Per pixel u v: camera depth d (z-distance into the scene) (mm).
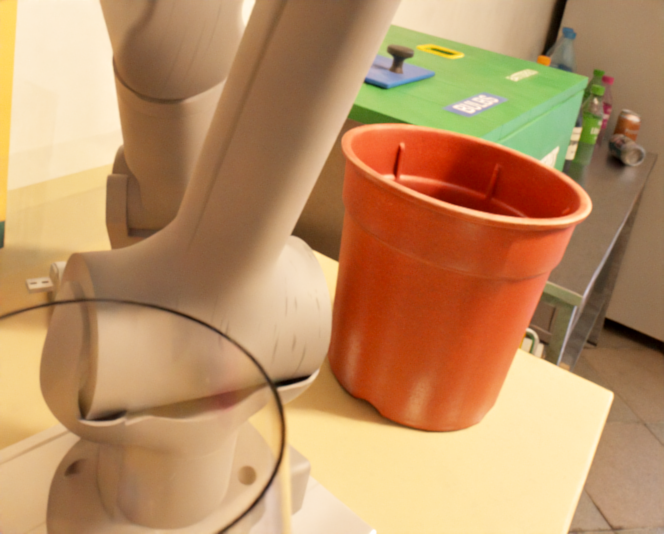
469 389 436
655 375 2133
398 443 428
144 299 273
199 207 263
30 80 656
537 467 428
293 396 316
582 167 1858
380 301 436
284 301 298
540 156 912
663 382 2103
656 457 1761
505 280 412
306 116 233
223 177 252
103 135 756
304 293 309
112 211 435
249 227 257
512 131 737
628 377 2099
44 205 645
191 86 355
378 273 435
